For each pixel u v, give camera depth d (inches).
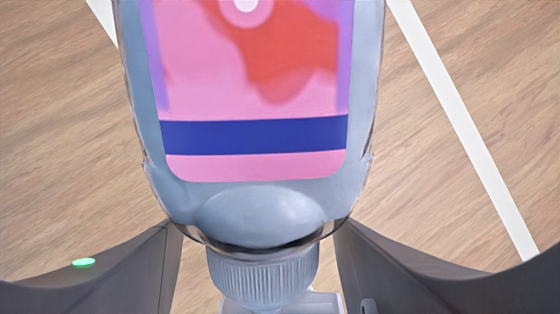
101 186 14.40
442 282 2.77
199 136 4.27
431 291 2.94
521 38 19.70
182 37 3.76
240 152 4.37
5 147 13.56
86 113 14.28
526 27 19.80
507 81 19.43
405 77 17.85
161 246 4.71
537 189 19.92
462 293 2.51
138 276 3.93
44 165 13.89
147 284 4.22
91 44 14.33
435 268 3.33
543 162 20.04
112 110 14.52
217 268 5.08
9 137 13.59
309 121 4.22
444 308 2.67
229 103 4.08
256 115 4.16
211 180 4.54
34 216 13.79
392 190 17.64
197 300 15.31
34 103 13.81
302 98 4.09
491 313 2.21
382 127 17.52
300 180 4.58
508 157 19.42
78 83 14.21
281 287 4.96
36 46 13.83
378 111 17.47
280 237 4.52
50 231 13.93
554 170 20.24
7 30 13.58
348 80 4.08
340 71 4.01
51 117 13.96
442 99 18.37
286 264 4.88
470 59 18.83
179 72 3.94
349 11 3.75
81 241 14.20
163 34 3.77
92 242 14.30
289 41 3.80
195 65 3.89
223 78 3.95
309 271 5.18
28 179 13.75
